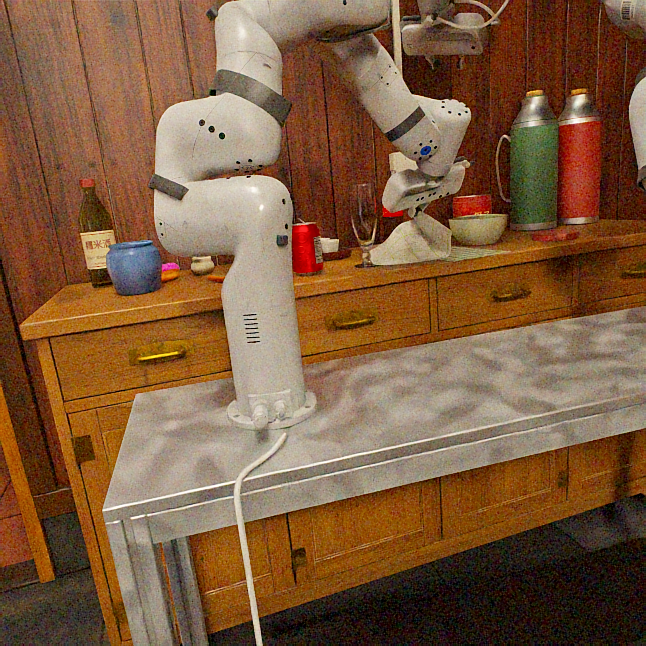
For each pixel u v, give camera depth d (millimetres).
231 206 584
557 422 624
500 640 872
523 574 1010
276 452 581
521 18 1551
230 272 614
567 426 626
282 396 640
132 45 1256
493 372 753
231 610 1135
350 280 1034
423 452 585
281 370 639
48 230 1288
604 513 1534
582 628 879
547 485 1352
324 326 1055
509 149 1636
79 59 1228
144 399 780
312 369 840
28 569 1525
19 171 1241
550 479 1348
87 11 1212
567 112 1490
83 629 1292
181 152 621
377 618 940
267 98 606
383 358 860
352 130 1469
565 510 1398
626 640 850
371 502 1191
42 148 1245
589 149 1475
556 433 624
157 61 1279
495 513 1314
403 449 572
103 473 981
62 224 1294
